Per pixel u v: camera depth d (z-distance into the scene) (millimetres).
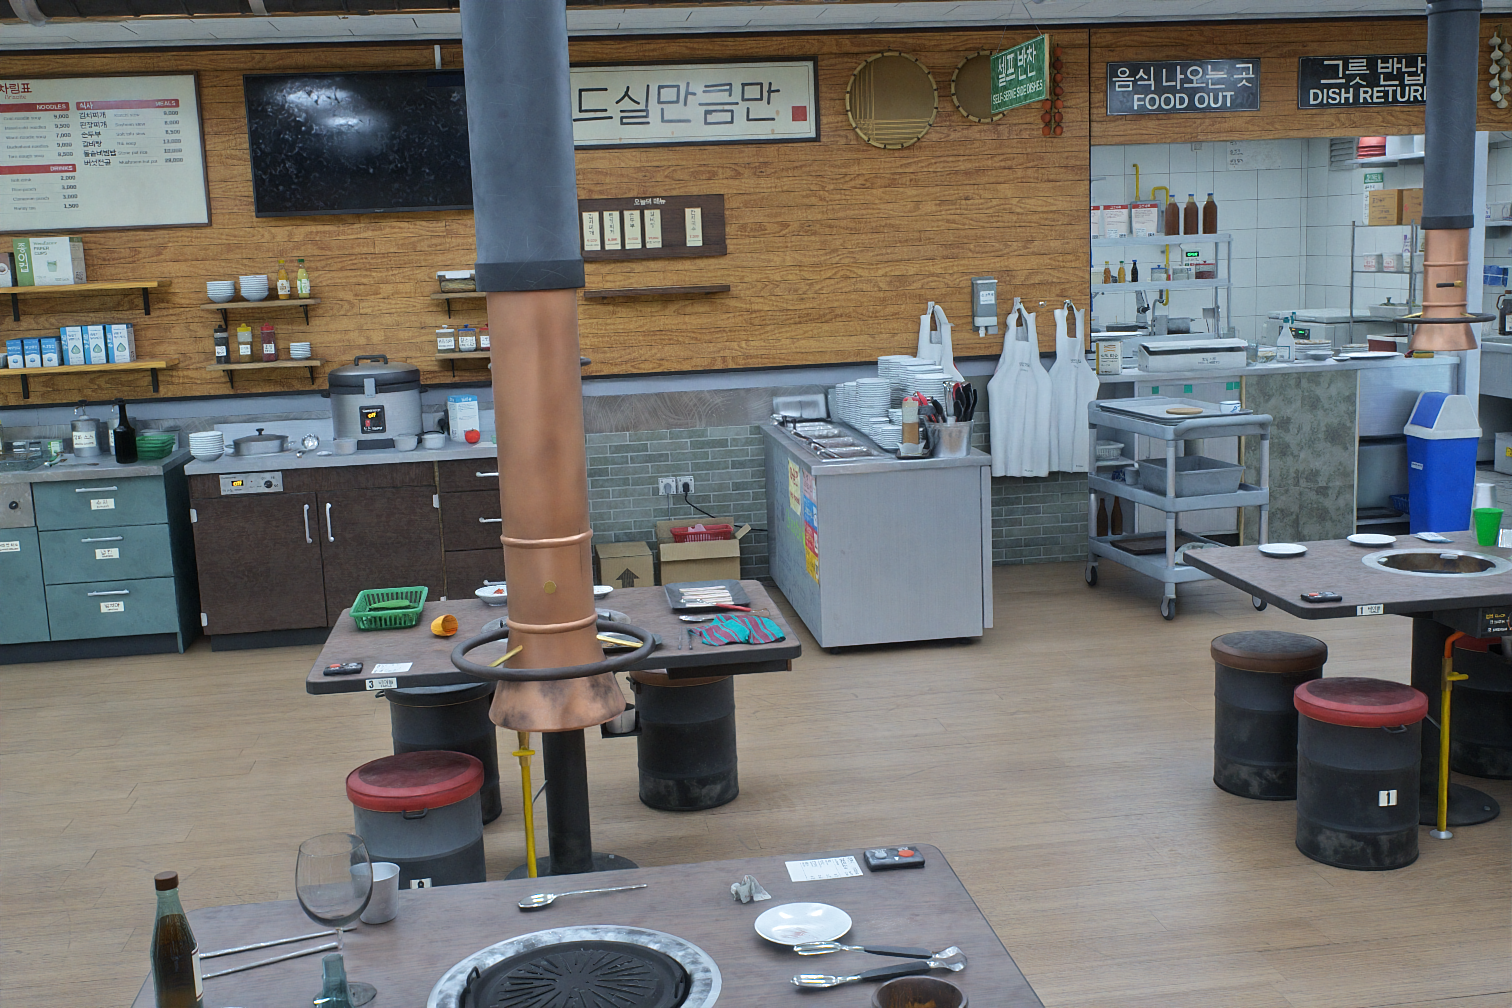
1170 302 13816
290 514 6877
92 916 4202
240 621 6922
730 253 7639
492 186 1897
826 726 5571
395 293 7455
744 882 2400
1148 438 8111
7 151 7119
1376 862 4149
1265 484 6824
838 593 6437
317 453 6931
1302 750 4251
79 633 6892
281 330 7413
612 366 7646
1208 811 4619
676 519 7845
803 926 2280
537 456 1953
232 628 6923
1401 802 4134
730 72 7485
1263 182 13753
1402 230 12344
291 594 6933
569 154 1925
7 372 7019
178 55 7164
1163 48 7789
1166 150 13593
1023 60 6309
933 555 6465
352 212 7278
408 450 6923
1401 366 8205
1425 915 3878
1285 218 13832
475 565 7020
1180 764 5029
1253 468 8191
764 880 2464
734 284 7661
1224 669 4723
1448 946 3711
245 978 2202
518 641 2006
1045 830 4525
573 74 7391
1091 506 7478
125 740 5745
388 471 6904
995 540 8084
